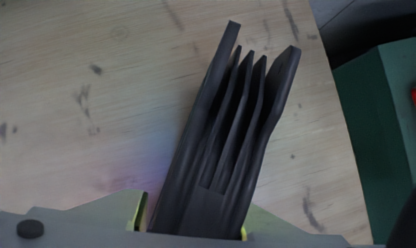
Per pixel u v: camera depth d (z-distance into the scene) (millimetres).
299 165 232
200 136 113
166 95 229
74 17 229
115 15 231
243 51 236
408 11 767
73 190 219
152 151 225
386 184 611
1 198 214
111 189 221
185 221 106
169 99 229
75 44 227
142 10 233
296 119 235
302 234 100
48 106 222
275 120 112
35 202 216
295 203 229
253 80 136
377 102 572
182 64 232
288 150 232
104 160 222
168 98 229
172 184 106
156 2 234
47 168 218
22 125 220
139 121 226
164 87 229
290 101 236
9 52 223
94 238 74
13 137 218
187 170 108
